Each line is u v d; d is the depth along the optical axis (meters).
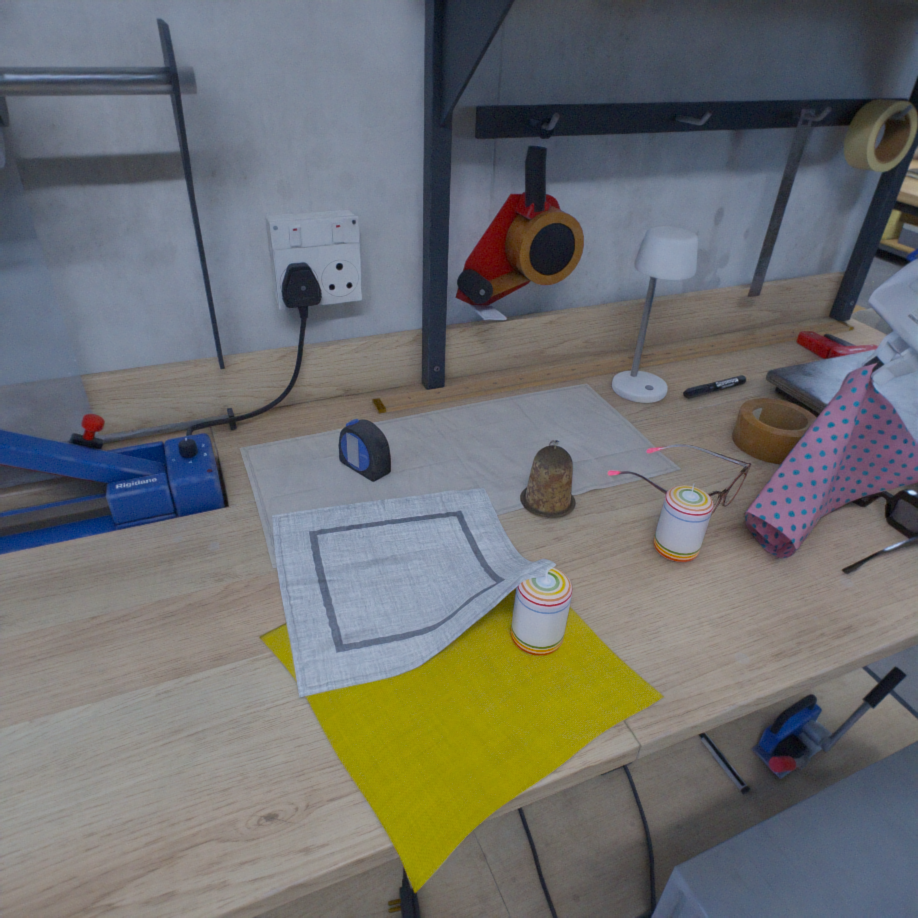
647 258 0.987
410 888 1.069
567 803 1.239
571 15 0.936
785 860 0.673
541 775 0.570
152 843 0.515
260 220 0.923
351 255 0.955
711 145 1.136
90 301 0.895
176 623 0.690
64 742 0.580
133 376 0.934
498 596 0.655
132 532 0.800
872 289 4.147
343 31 0.841
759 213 1.255
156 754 0.574
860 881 0.659
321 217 0.918
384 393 1.093
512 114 0.930
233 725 0.599
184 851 0.511
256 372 1.001
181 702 0.616
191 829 0.525
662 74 1.034
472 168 0.998
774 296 1.337
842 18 1.103
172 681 0.634
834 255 1.392
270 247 0.929
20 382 0.915
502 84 0.950
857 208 1.346
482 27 0.730
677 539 0.772
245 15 0.794
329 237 0.929
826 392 1.059
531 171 0.928
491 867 1.144
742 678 0.661
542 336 1.169
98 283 0.887
